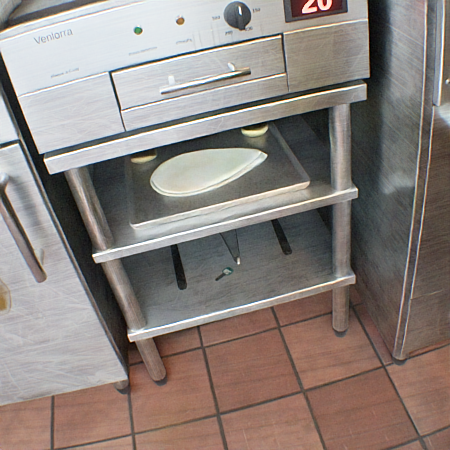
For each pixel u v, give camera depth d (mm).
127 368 1114
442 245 852
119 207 1014
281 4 673
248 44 698
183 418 1120
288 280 1106
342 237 1013
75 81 683
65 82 681
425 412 1022
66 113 709
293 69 738
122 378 1100
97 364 1055
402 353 1038
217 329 1316
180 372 1225
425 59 624
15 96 740
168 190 1002
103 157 776
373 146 883
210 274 1161
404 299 922
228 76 677
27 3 754
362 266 1115
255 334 1285
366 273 1098
